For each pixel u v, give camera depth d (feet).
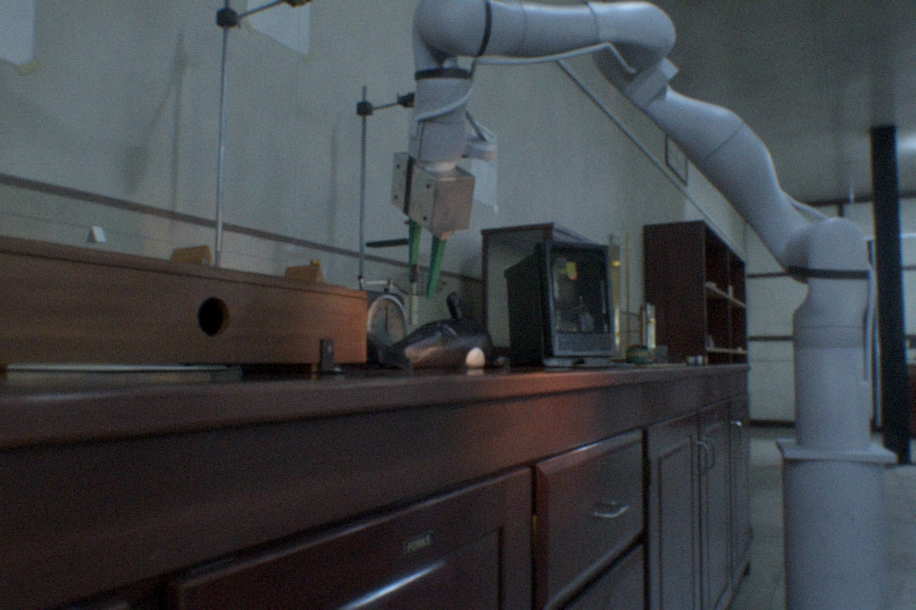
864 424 3.108
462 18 2.645
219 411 1.462
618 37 3.044
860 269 3.171
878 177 19.986
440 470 2.361
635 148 14.707
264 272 5.159
